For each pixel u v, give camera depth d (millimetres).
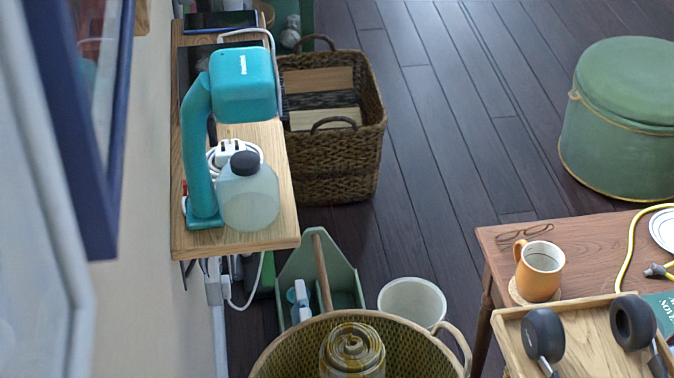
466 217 2537
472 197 2606
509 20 3444
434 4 3551
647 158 2418
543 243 1514
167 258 1111
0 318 310
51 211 387
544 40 3325
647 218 1705
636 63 2481
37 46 442
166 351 988
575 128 2550
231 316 2238
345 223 2515
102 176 525
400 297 2079
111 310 646
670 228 1673
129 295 745
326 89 2663
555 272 1459
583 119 2496
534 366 1065
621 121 2371
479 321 1819
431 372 1765
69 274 417
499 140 2828
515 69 3163
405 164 2729
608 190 2545
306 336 1746
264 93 1012
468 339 2181
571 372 1061
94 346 565
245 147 1285
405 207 2570
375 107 2524
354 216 2539
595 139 2476
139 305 802
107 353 610
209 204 1169
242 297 2290
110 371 614
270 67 1047
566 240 1656
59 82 460
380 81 3097
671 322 1470
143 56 1064
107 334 618
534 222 1695
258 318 2233
